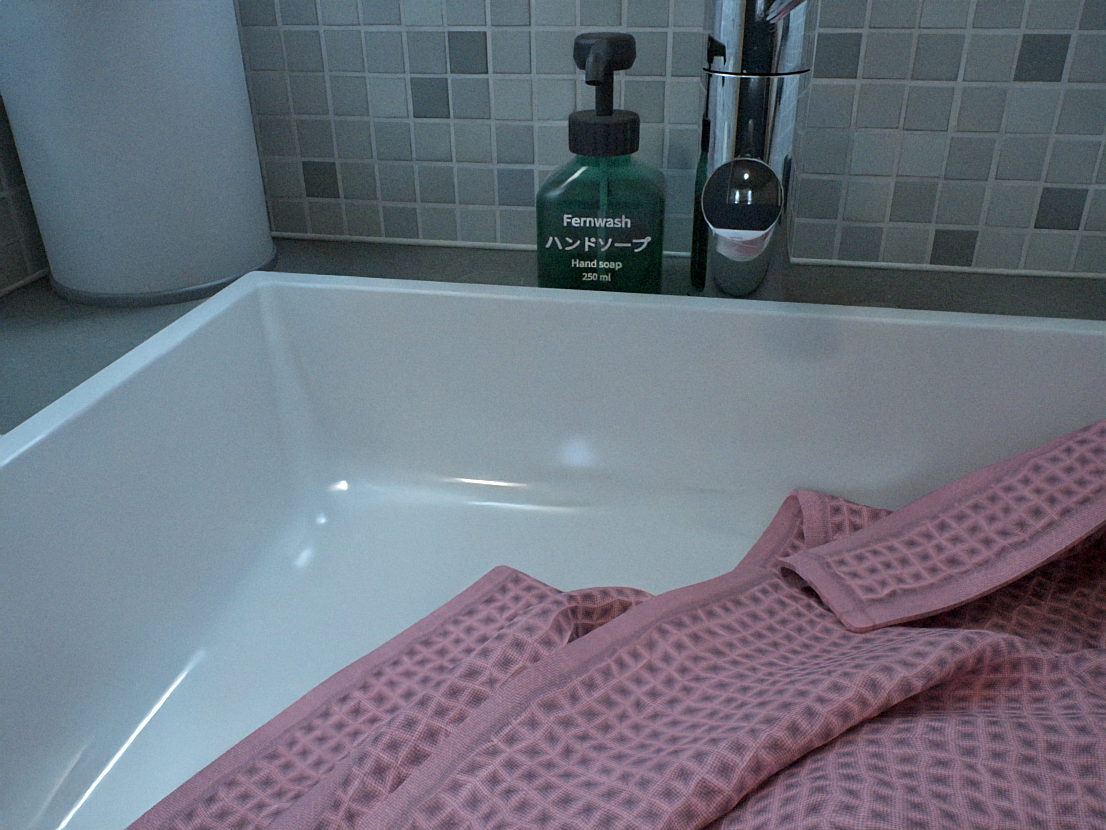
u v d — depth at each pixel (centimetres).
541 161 54.0
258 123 56.5
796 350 41.2
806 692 27.4
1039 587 37.8
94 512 33.4
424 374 44.9
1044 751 25.4
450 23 51.4
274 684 34.2
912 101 48.5
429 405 45.1
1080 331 38.8
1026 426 39.8
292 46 53.8
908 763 25.2
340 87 54.4
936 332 39.9
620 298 42.9
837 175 51.1
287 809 28.5
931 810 23.2
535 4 50.1
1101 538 38.4
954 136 48.9
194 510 38.2
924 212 50.9
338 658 35.4
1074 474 36.4
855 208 51.6
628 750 27.4
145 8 43.4
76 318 47.7
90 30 42.9
